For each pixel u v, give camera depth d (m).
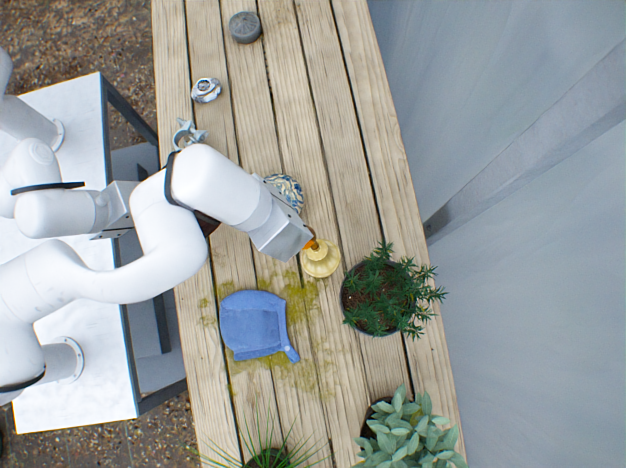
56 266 0.445
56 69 1.922
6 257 1.039
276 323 0.923
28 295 0.441
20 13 1.990
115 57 1.926
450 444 0.625
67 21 1.972
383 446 0.630
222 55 1.056
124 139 1.850
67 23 1.969
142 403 1.018
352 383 0.918
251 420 0.905
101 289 0.445
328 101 1.030
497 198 0.833
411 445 0.618
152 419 1.644
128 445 1.625
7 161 0.546
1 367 0.419
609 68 0.408
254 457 0.771
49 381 0.890
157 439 1.630
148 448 1.624
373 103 1.029
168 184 0.471
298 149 1.009
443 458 0.612
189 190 0.459
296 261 0.964
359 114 1.024
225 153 1.009
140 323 1.396
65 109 1.109
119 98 1.254
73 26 1.965
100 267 1.032
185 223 0.474
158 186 0.488
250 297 0.927
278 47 1.058
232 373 0.923
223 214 0.512
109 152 1.126
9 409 1.647
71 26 1.965
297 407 0.910
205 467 0.887
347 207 0.984
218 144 1.013
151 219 0.469
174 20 1.078
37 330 1.006
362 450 0.764
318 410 0.908
